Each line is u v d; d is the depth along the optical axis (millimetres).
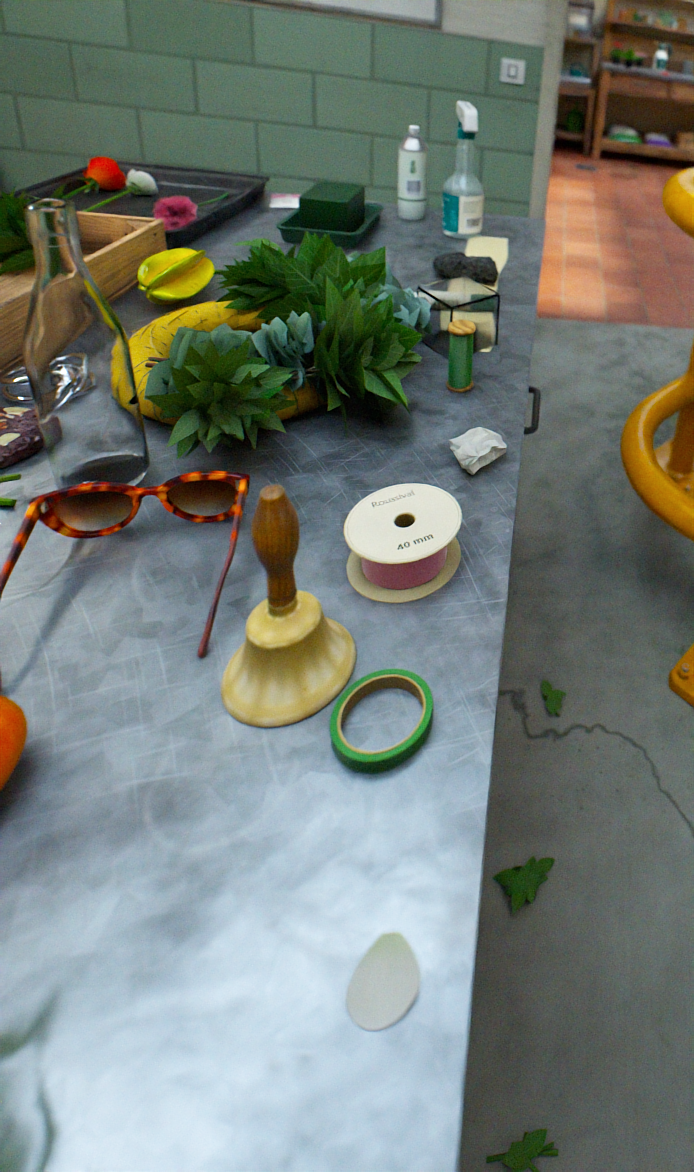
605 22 6381
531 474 1931
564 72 6437
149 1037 249
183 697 384
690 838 1093
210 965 275
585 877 1011
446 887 322
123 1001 257
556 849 1042
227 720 377
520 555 1634
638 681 1364
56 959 264
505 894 956
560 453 2048
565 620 1477
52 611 415
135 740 356
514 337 902
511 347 875
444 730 399
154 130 2158
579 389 2416
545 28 2273
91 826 313
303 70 2180
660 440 2205
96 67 2052
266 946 286
